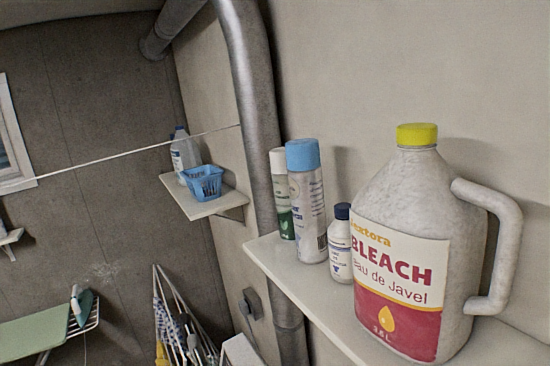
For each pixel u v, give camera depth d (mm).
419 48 405
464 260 300
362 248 375
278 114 806
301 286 538
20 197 1453
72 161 1550
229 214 1520
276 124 756
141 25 1568
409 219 310
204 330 2191
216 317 2218
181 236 1950
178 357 2131
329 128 632
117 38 1526
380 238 341
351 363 816
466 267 305
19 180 1427
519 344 348
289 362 985
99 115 1570
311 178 542
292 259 625
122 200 1724
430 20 378
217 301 2192
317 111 652
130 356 1944
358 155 576
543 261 328
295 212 577
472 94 359
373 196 353
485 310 303
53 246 1583
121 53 1553
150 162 1757
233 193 1263
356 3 477
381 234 338
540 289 337
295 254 642
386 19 438
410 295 327
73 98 1488
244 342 1028
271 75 726
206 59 1202
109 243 1737
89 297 1596
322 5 548
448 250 290
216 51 1083
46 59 1383
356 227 376
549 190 307
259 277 1355
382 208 338
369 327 405
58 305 1653
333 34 545
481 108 354
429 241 293
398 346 364
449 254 293
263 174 771
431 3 369
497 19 306
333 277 542
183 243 1967
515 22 290
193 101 1553
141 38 1573
